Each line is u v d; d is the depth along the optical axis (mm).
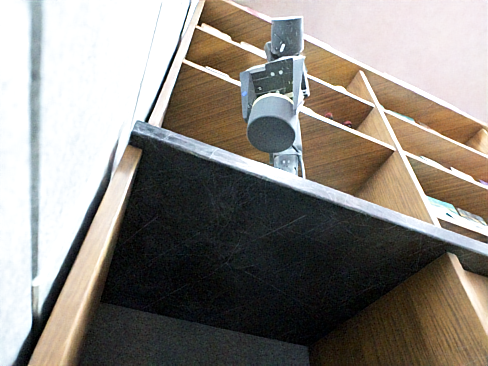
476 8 2274
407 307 590
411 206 1000
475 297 500
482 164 1530
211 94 1023
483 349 454
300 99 580
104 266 421
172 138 431
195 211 503
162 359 691
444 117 1723
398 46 2459
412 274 601
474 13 2295
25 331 251
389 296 636
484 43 2427
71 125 194
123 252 580
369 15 2322
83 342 540
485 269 584
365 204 509
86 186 311
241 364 749
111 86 268
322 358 764
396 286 629
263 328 766
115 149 417
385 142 1213
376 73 1576
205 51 1216
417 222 536
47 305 300
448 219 971
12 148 127
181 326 752
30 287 237
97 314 698
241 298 675
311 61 1546
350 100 1332
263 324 752
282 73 594
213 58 1233
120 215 406
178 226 528
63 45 143
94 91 220
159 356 692
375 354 624
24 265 192
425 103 1673
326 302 677
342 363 698
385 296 646
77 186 265
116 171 385
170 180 462
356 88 1537
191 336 746
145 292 671
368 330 659
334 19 2346
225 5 1395
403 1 2256
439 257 561
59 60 144
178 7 633
